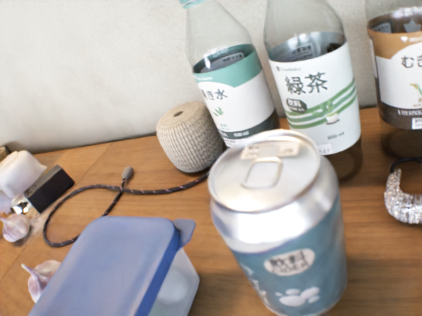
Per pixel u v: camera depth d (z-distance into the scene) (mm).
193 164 385
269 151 156
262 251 132
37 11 472
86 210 433
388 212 232
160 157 475
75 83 568
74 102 609
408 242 201
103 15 436
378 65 231
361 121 348
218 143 393
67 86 583
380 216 233
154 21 415
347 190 273
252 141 170
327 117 237
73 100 606
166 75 476
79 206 451
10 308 307
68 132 697
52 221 447
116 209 403
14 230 414
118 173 488
